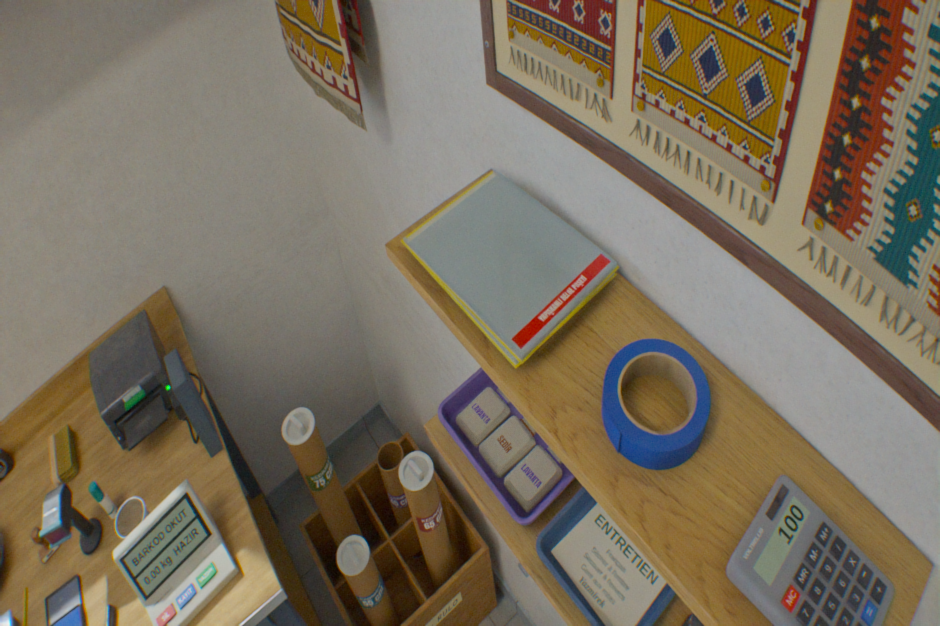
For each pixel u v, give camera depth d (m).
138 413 1.251
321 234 1.791
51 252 1.213
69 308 1.303
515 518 0.825
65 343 1.329
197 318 1.604
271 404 1.940
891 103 0.311
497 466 0.896
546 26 0.581
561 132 0.638
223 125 1.418
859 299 0.397
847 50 0.325
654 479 0.516
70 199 1.201
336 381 2.109
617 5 0.493
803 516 0.451
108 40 1.117
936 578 0.417
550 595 0.786
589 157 0.641
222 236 1.554
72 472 1.223
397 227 1.285
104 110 1.179
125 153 1.260
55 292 1.258
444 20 0.770
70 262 1.261
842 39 0.328
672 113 0.490
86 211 1.243
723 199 0.485
